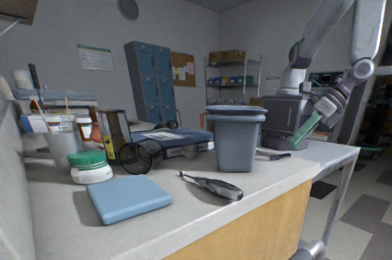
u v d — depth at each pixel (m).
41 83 2.696
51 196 0.328
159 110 3.510
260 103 3.515
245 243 0.411
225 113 0.379
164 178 0.415
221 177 0.430
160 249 0.249
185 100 4.262
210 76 4.490
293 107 0.770
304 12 3.022
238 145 0.422
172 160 0.533
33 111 1.142
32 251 0.196
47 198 0.322
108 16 2.940
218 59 4.001
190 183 0.395
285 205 0.491
